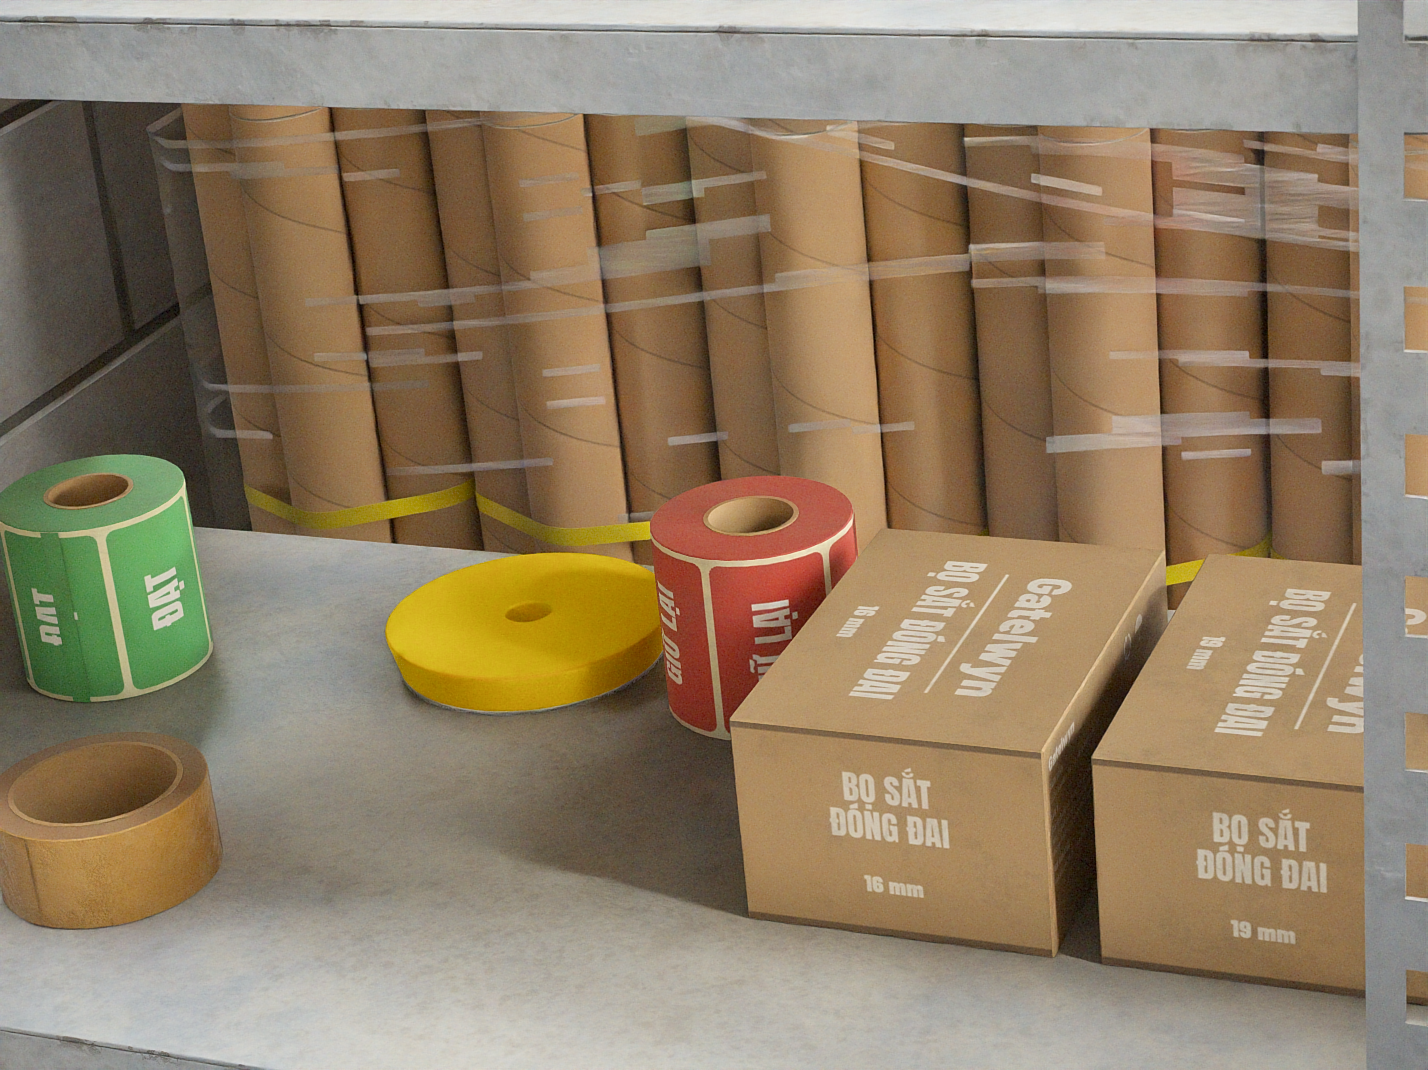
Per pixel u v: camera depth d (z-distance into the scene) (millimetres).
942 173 1837
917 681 1354
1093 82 990
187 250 2350
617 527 1989
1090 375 1805
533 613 1646
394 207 1978
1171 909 1295
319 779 1537
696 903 1396
